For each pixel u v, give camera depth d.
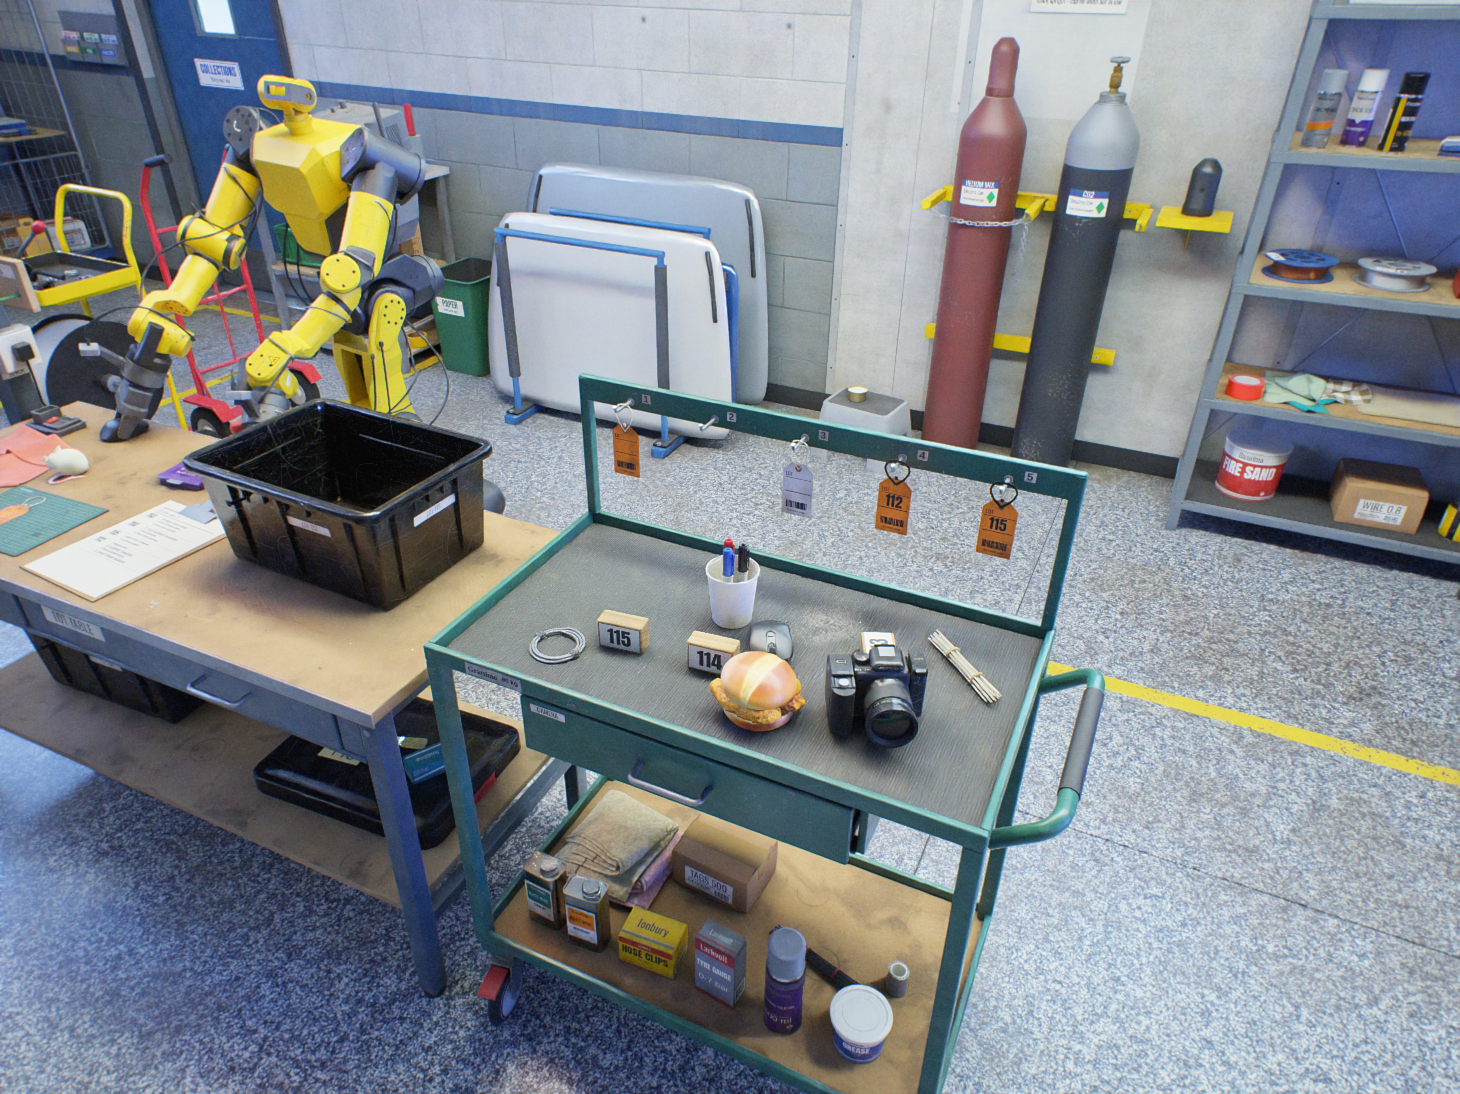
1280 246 3.376
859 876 1.986
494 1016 1.868
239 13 4.919
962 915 1.276
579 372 4.154
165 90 5.325
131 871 2.240
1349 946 2.100
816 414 4.398
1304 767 2.544
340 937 2.093
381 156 2.156
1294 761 2.562
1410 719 2.706
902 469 3.946
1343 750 2.599
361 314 2.480
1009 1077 1.849
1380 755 2.585
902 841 2.320
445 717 1.573
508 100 4.383
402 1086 1.827
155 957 2.055
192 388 4.580
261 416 2.080
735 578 1.615
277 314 5.475
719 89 3.950
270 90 2.196
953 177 3.718
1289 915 2.162
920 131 3.699
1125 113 3.216
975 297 3.629
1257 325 3.516
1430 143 2.971
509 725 2.249
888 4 3.547
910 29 3.553
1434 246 3.201
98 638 1.868
